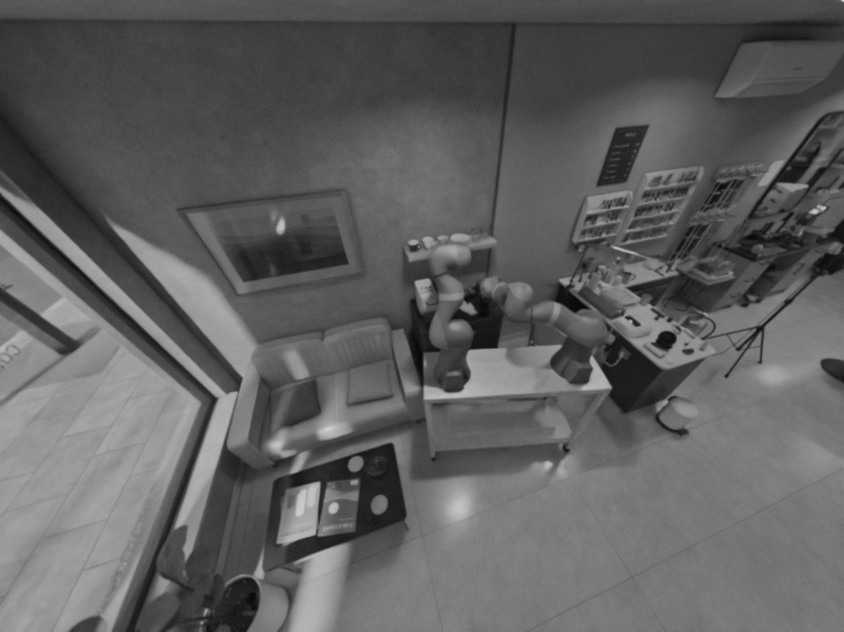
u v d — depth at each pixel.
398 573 1.730
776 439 2.284
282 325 2.201
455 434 2.097
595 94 1.800
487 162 1.869
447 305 1.415
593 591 1.645
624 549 1.786
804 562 1.714
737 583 1.653
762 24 1.835
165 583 1.398
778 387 2.653
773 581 1.654
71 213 1.349
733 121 2.257
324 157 1.574
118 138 1.287
